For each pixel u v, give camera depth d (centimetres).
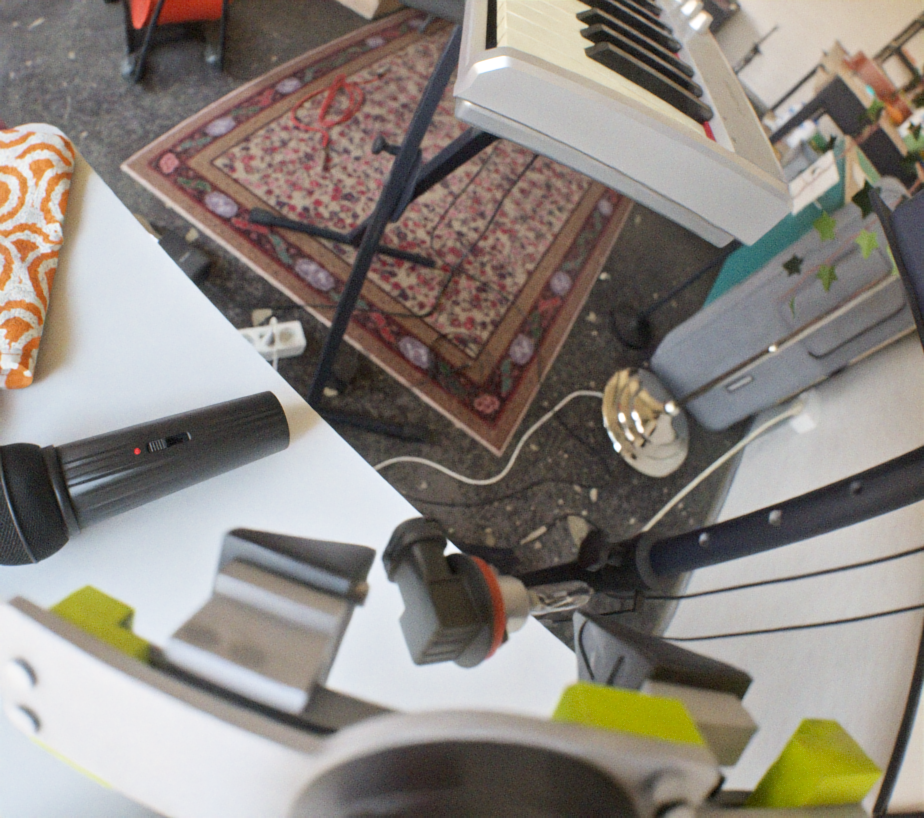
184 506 25.9
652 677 10.2
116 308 27.9
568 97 26.8
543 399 143.6
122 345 27.4
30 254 25.2
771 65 307.1
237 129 137.0
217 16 125.4
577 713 7.6
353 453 30.7
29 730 6.7
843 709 66.1
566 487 136.4
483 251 154.2
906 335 123.1
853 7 238.3
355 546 15.0
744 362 123.1
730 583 121.3
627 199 195.5
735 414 154.4
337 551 12.8
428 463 123.7
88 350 26.4
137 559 23.9
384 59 173.4
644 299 176.6
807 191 107.5
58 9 127.9
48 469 19.7
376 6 176.8
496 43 31.5
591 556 50.5
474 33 28.8
